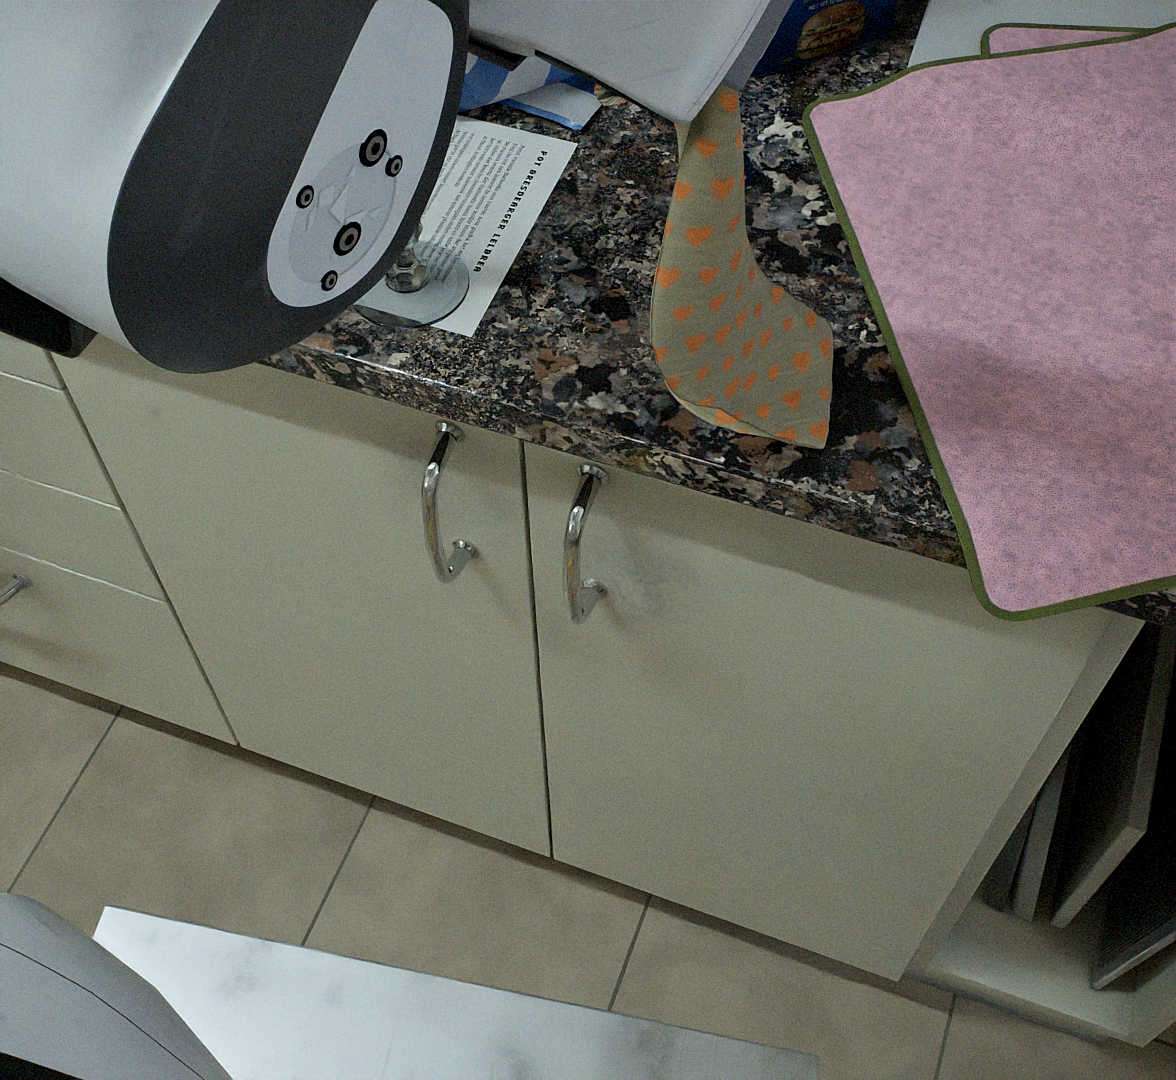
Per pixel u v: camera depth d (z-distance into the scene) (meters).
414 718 1.236
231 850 1.568
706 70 0.348
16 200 0.281
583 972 1.483
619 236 0.820
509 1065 0.705
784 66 0.893
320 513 0.999
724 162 0.575
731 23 0.343
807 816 1.104
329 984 0.729
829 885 1.196
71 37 0.259
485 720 1.184
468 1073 0.703
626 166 0.853
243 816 1.590
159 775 1.620
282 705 1.329
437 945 1.503
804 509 0.730
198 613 1.225
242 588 1.150
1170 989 1.188
